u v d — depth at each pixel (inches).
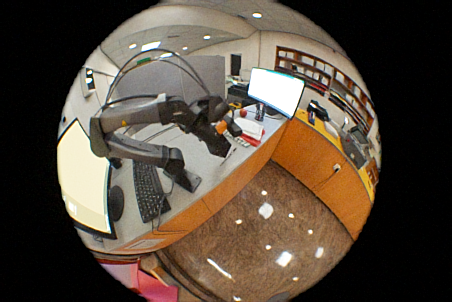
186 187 14.41
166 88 53.93
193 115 8.47
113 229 5.39
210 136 11.42
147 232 9.32
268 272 17.50
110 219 6.12
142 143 9.15
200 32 49.69
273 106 30.10
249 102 43.57
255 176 54.41
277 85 24.72
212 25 36.82
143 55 66.72
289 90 21.75
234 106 48.05
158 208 11.46
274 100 28.64
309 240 22.98
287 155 48.07
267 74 25.78
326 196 31.29
